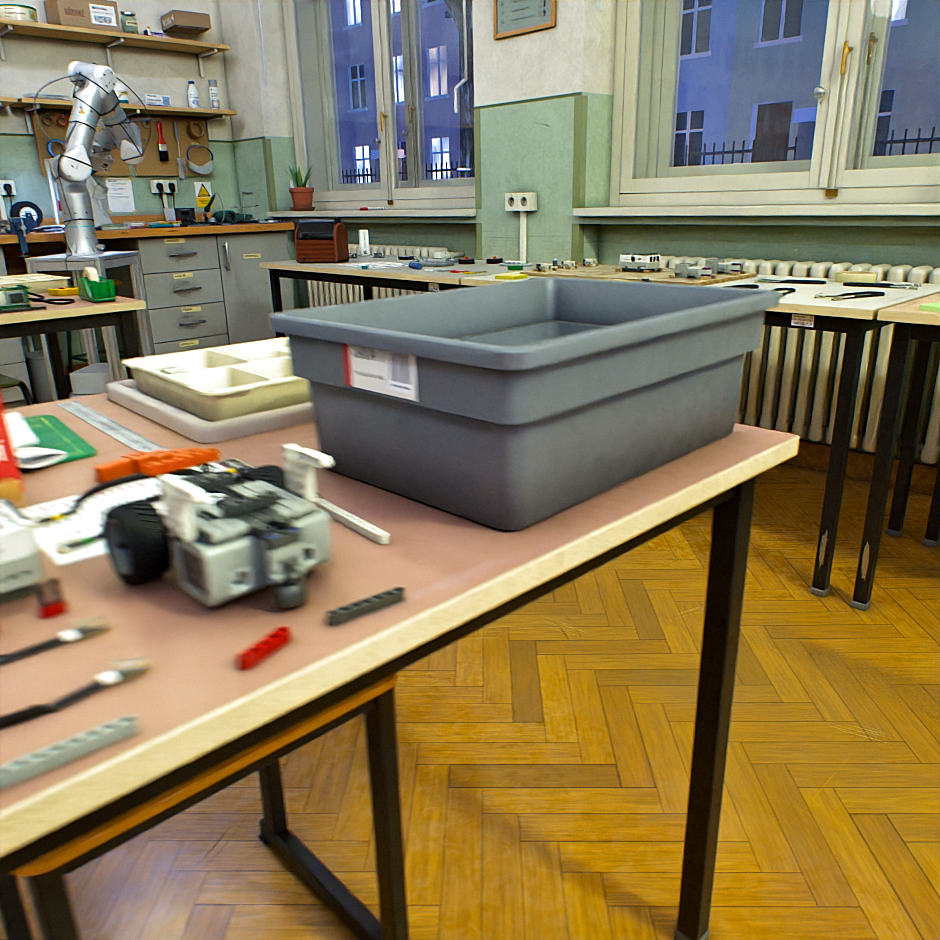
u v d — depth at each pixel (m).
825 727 1.494
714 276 2.270
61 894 0.670
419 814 1.306
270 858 1.226
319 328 0.666
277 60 4.657
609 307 0.943
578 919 1.110
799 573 2.098
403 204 4.256
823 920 1.099
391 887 0.975
